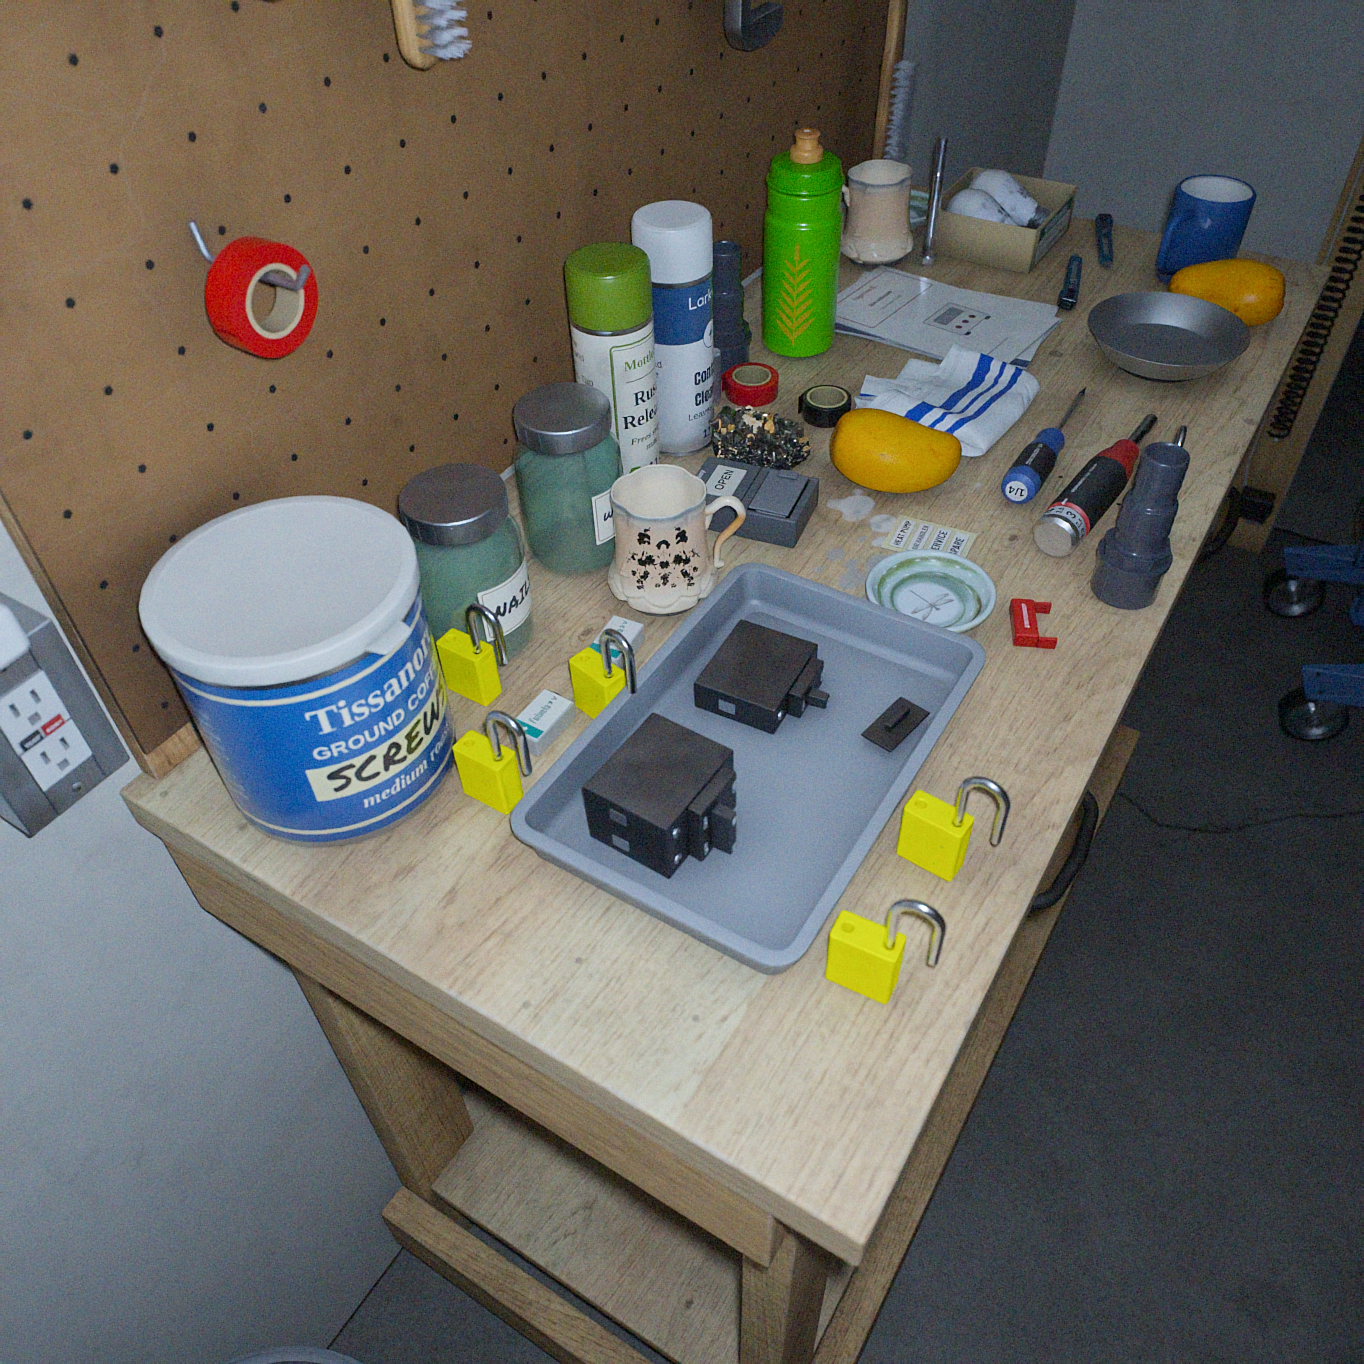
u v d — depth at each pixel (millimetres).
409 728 684
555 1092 651
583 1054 608
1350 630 2136
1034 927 1498
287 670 600
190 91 594
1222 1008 1591
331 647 604
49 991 766
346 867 701
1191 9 1820
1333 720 1909
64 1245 870
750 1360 938
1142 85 1924
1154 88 1917
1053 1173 1436
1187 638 2133
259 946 943
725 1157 567
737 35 937
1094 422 1035
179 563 661
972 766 745
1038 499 953
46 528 614
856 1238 538
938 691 790
